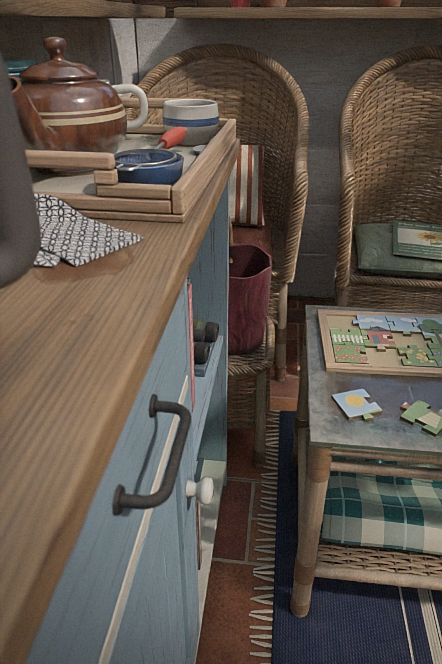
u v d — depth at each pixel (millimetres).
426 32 1594
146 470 412
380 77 1567
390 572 906
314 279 2059
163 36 1687
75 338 318
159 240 460
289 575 1045
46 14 744
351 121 1474
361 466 775
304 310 2015
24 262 275
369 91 1568
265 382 1196
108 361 297
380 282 1399
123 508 352
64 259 421
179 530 632
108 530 321
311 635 944
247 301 1123
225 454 1198
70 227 465
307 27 1625
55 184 586
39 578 187
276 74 1575
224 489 1245
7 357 300
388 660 907
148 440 412
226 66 1653
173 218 496
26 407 261
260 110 1665
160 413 451
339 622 964
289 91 1544
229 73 1660
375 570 909
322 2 1612
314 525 837
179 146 763
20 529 199
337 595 1009
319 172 1846
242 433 1414
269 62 1583
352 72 1674
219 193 636
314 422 777
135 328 328
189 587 712
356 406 800
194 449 756
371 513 945
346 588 1021
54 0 765
